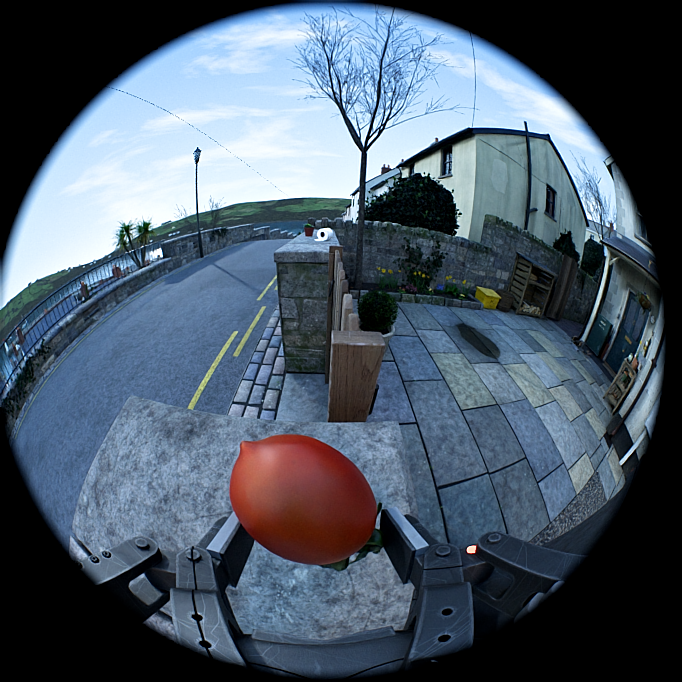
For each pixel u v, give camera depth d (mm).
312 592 77
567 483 523
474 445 1076
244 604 55
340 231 2995
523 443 987
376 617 51
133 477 124
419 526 59
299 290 1310
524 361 1849
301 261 1201
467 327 2492
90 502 63
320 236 1604
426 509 779
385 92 1165
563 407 1151
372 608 60
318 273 1250
